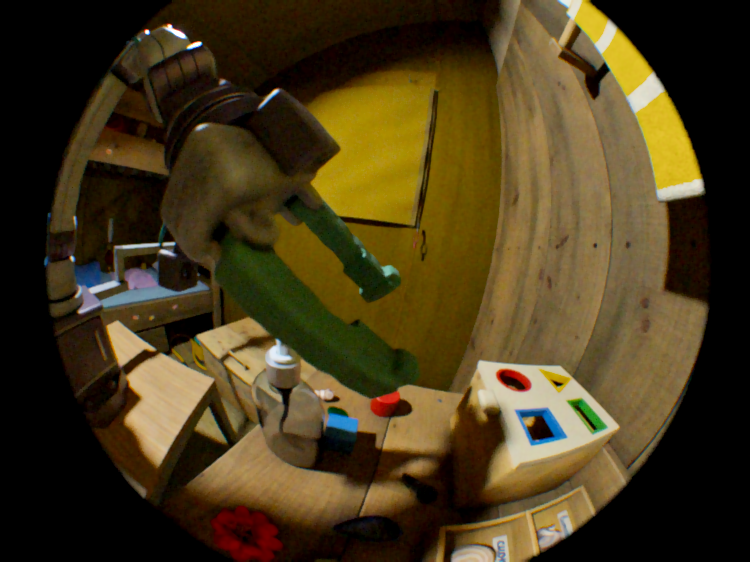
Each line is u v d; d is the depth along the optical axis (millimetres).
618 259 116
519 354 339
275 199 78
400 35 757
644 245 65
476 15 482
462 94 709
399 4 490
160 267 62
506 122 568
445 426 189
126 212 546
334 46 882
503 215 633
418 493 85
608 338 109
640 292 68
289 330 53
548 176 318
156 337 548
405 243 825
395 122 792
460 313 781
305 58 939
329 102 861
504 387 138
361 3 464
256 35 493
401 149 793
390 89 773
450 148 755
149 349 221
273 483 70
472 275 764
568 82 133
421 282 818
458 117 730
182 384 216
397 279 145
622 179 93
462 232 766
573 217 233
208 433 367
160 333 585
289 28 558
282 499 56
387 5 501
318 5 411
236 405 580
